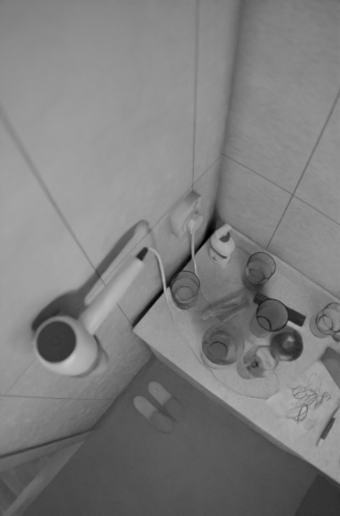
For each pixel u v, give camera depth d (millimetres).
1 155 275
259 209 843
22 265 396
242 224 957
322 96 472
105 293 524
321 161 581
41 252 416
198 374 886
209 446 1523
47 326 471
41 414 770
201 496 1416
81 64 284
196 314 960
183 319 954
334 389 846
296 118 543
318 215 703
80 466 1486
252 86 550
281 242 890
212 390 866
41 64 249
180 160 601
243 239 996
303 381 863
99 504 1404
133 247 661
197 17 372
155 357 1716
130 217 573
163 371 1696
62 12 231
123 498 1418
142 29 315
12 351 488
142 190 551
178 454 1510
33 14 212
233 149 727
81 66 286
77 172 384
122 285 528
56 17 230
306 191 673
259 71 513
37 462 1491
